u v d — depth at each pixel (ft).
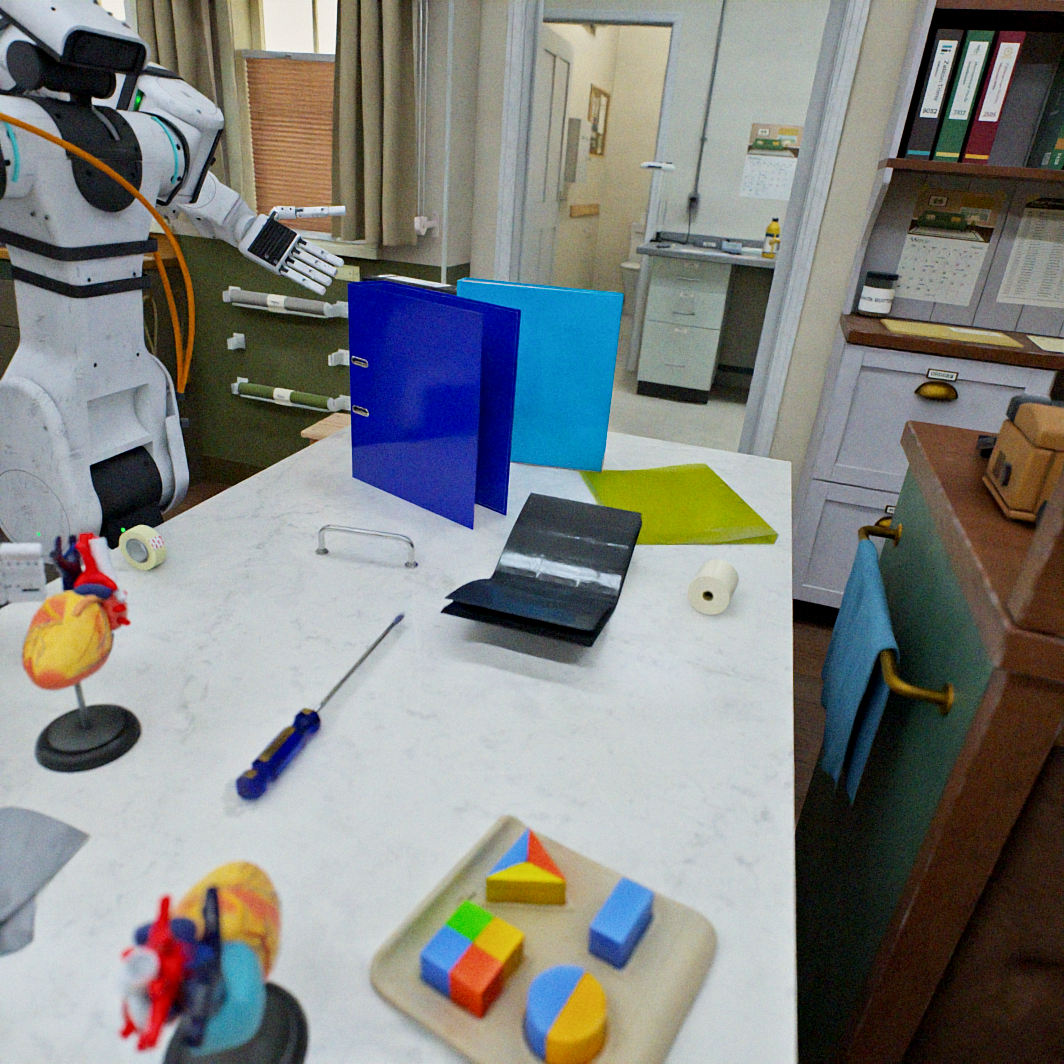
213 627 2.849
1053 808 2.094
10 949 1.668
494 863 1.944
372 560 3.419
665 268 14.261
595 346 4.320
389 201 7.179
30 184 2.747
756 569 3.637
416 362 3.684
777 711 2.656
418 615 3.035
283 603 3.038
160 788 2.123
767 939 1.844
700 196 15.607
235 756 2.257
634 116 24.161
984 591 2.101
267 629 2.865
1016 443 2.552
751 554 3.782
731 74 14.622
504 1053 1.514
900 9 6.455
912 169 6.129
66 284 3.026
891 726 2.953
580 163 20.341
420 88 6.826
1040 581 1.823
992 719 2.014
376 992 1.637
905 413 6.589
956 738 2.225
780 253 7.913
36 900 1.786
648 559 3.643
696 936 1.762
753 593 3.418
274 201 8.245
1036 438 2.397
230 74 7.667
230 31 7.509
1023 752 2.024
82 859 1.897
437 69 7.097
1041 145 6.173
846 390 6.638
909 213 6.920
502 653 2.843
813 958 3.446
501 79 7.614
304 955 1.715
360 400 4.037
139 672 2.576
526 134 7.939
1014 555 2.285
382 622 2.969
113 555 3.278
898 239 7.025
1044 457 2.406
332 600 3.087
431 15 6.934
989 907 2.300
